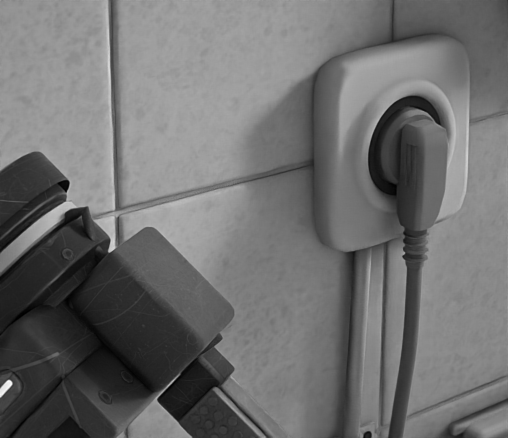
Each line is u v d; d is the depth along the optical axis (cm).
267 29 64.6
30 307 39.7
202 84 63.2
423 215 69.0
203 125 63.9
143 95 61.5
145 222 63.3
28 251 40.2
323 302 71.2
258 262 67.9
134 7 60.0
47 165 42.1
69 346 39.1
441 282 76.1
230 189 65.8
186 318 39.9
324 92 66.5
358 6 67.4
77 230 41.2
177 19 61.5
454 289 76.8
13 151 58.4
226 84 64.0
